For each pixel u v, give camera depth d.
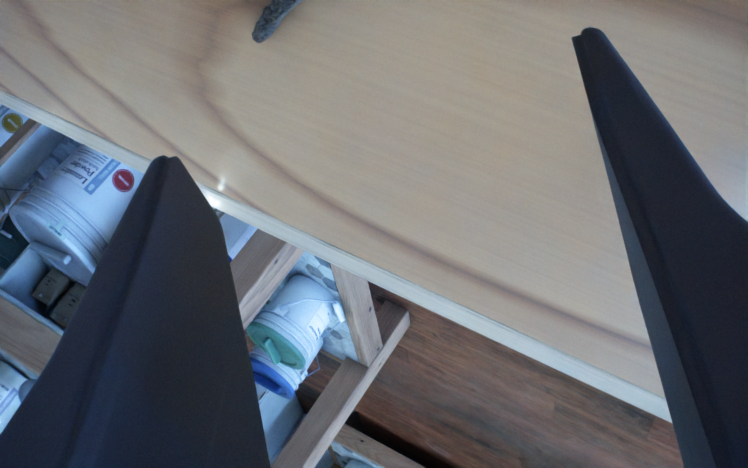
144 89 0.332
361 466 3.964
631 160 0.068
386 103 0.253
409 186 0.281
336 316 2.550
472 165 0.253
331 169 0.300
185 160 0.362
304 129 0.289
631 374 0.294
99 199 2.192
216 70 0.291
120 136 0.382
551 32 0.196
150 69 0.317
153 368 0.081
